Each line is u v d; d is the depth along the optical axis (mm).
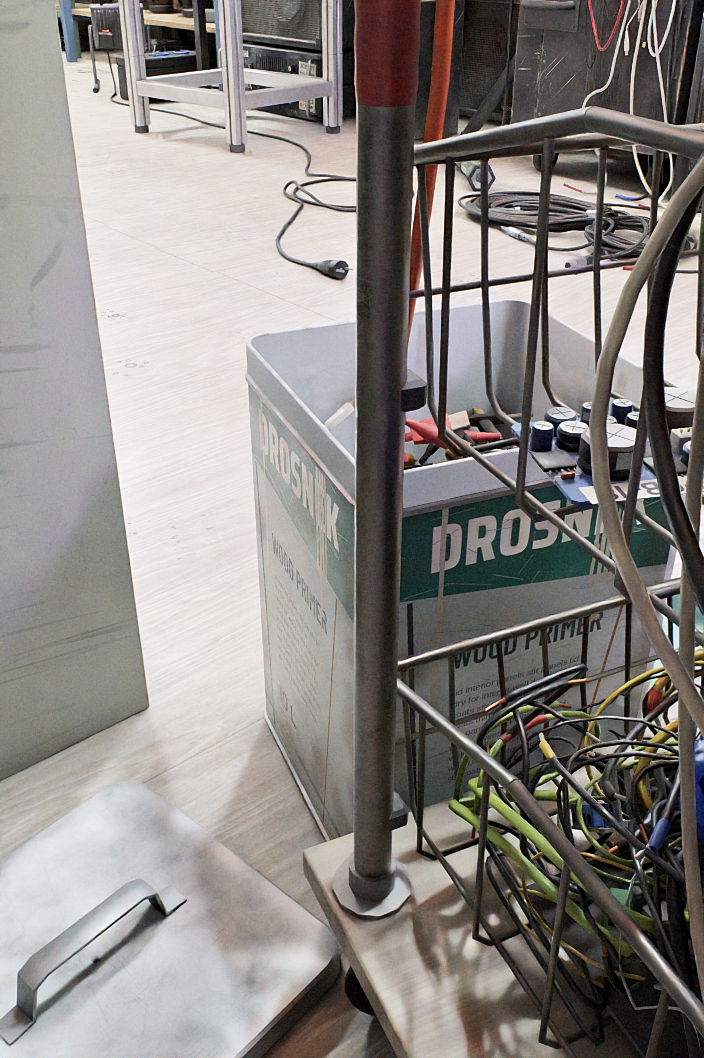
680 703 227
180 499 1047
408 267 340
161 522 1007
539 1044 436
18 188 547
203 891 606
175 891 604
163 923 586
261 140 2754
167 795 693
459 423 646
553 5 2119
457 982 461
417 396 365
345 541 503
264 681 797
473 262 1774
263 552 665
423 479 470
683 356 1393
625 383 588
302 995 546
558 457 347
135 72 2753
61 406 617
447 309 339
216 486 1071
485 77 2938
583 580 545
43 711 703
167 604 886
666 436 198
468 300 1597
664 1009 306
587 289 1645
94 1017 536
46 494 635
